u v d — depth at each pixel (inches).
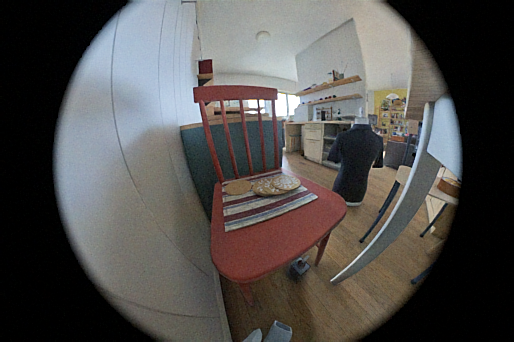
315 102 69.09
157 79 8.07
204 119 14.00
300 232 7.13
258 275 4.48
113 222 2.51
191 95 27.20
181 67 16.15
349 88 46.72
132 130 5.15
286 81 135.65
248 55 74.93
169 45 8.93
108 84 2.35
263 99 17.33
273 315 7.35
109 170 3.00
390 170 40.41
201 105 13.53
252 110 24.52
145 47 4.48
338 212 8.14
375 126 130.67
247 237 7.25
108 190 2.74
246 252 6.01
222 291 11.04
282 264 5.07
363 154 21.47
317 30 39.61
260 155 23.48
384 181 33.00
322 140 58.48
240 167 22.43
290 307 8.18
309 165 64.43
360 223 19.76
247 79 115.75
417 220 10.97
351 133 23.02
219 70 94.84
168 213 8.46
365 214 21.74
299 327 5.12
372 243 5.94
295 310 7.59
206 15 27.40
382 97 102.97
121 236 2.66
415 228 9.82
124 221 3.24
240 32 45.81
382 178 35.61
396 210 4.36
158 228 6.13
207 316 4.77
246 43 58.19
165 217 7.71
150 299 2.00
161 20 4.83
